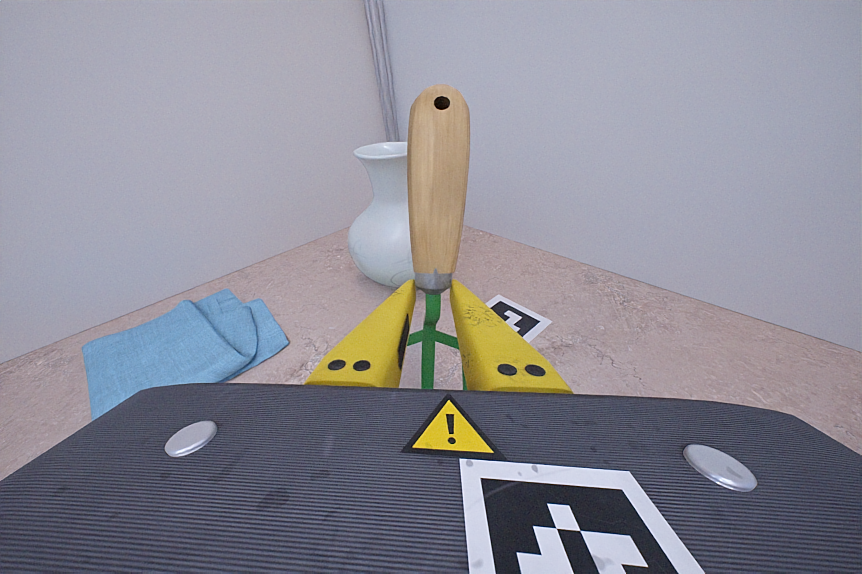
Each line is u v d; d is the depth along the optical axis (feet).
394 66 1.332
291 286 1.404
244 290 1.404
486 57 1.034
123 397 0.860
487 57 1.031
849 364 0.868
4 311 1.020
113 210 1.044
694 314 1.075
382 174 0.807
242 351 1.028
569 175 1.133
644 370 0.899
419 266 0.445
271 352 1.040
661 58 0.746
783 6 0.583
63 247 1.016
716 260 0.993
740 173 0.798
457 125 0.374
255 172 1.294
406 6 1.099
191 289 1.442
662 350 0.955
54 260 1.023
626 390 0.849
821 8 0.558
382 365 0.208
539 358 0.208
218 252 1.420
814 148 0.682
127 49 0.832
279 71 1.112
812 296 0.883
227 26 0.938
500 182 1.391
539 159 1.171
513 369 0.190
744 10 0.616
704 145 0.808
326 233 1.829
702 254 1.009
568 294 1.216
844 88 0.601
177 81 0.942
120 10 0.782
